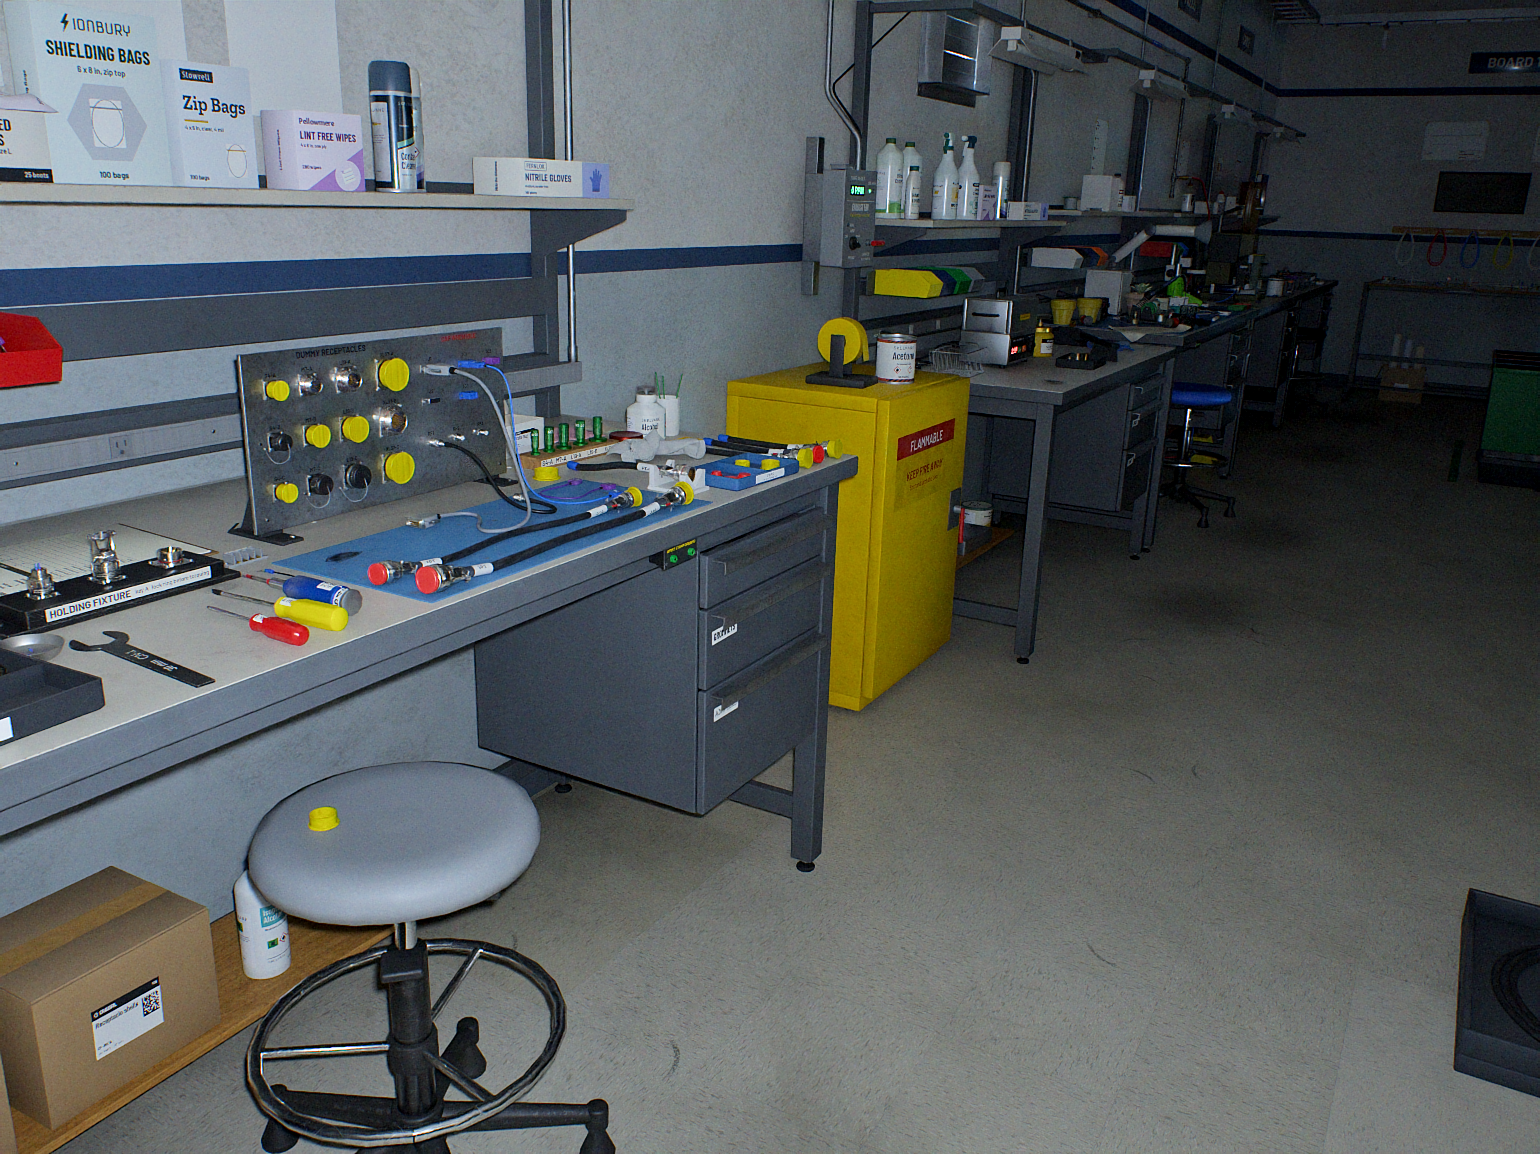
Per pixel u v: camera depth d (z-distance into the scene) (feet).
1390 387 30.751
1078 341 15.909
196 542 5.437
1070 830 9.242
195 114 5.752
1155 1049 6.862
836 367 10.842
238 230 6.445
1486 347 31.949
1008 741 10.739
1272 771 10.331
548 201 7.147
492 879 4.848
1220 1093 6.537
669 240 9.822
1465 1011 6.831
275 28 6.419
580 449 7.321
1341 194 32.740
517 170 7.181
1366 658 13.049
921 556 11.451
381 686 7.914
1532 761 10.690
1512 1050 6.584
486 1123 5.663
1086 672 12.393
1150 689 12.009
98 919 5.701
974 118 14.875
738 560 6.703
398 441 6.063
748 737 7.355
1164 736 10.948
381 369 5.859
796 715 7.885
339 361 5.662
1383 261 32.635
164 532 5.575
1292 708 11.663
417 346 6.064
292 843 4.906
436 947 6.066
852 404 10.368
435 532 5.697
